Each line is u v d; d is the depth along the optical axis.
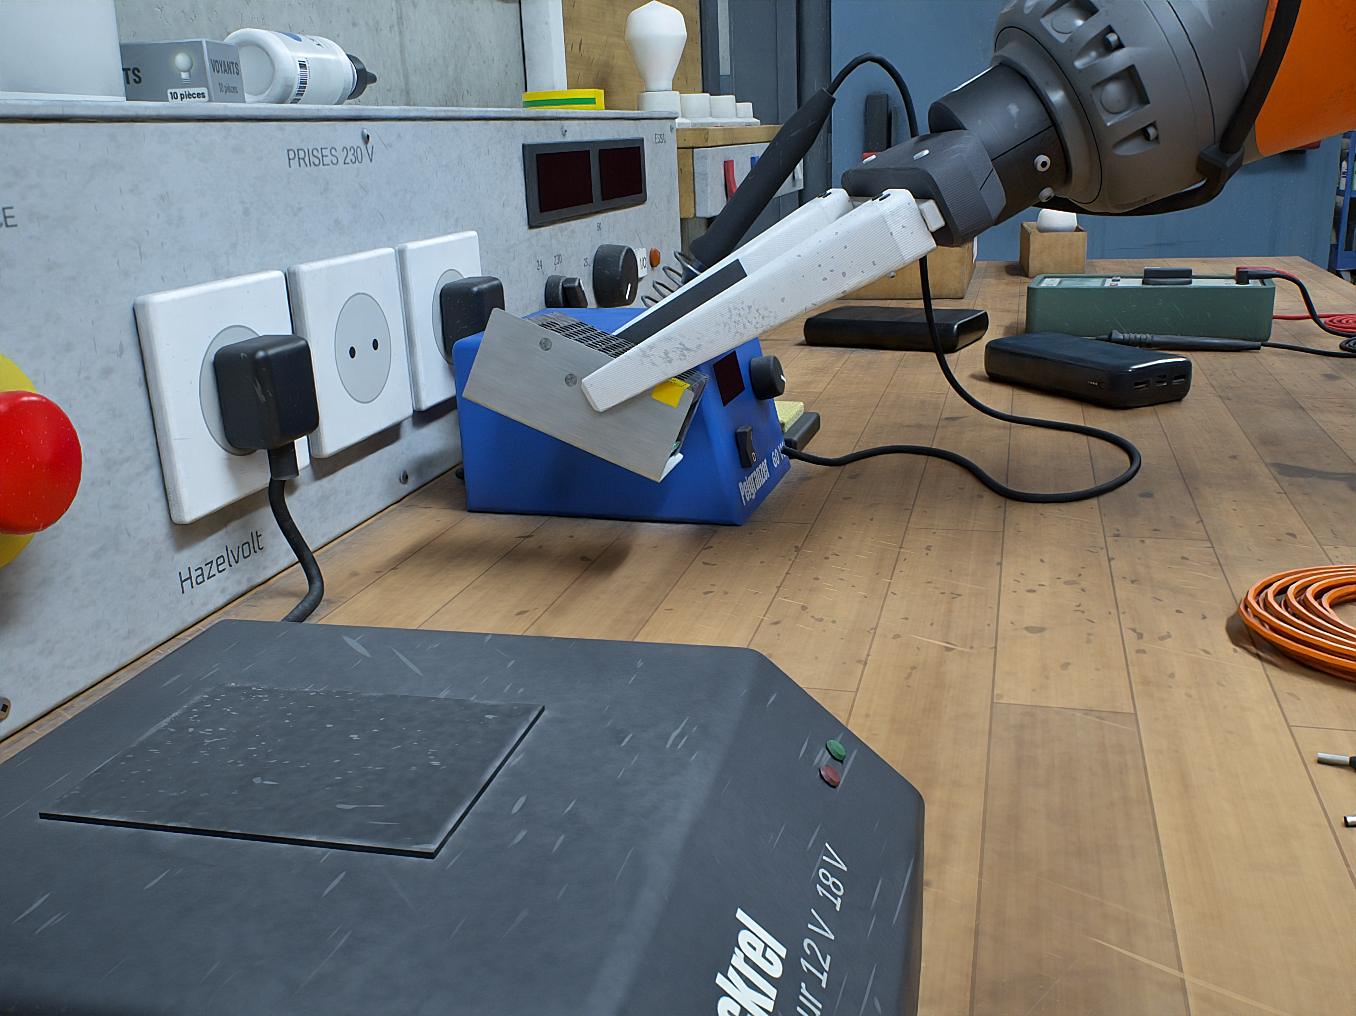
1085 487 0.593
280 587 0.506
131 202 0.425
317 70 0.608
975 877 0.291
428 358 0.622
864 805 0.234
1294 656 0.396
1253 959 0.259
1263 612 0.405
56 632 0.399
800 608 0.459
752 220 0.664
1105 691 0.382
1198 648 0.410
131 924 0.171
